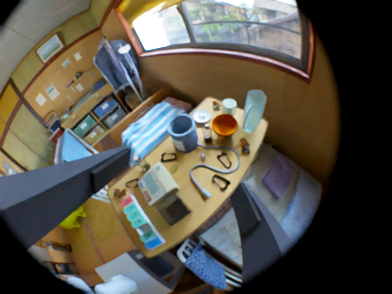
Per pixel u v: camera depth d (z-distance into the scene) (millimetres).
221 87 788
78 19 1165
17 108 1030
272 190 360
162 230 284
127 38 1252
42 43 953
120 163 57
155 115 1033
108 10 920
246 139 390
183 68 982
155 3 580
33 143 1500
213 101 584
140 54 1373
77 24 1217
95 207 1135
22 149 1306
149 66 1422
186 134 380
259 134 370
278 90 386
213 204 292
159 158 508
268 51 335
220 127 478
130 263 270
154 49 1208
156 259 422
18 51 510
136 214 333
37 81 1220
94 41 1615
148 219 328
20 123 1168
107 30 1434
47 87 1416
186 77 1045
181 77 1105
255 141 363
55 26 918
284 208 235
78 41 1412
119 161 56
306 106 231
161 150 534
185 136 387
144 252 226
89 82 1948
